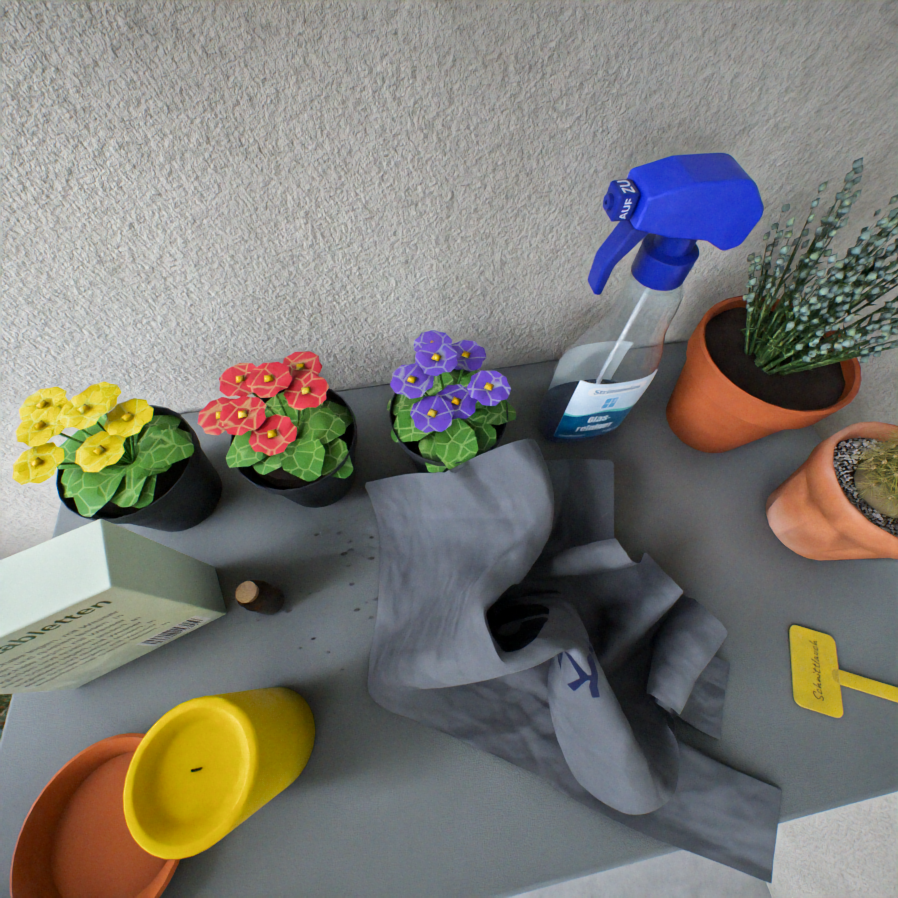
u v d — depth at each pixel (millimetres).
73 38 199
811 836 799
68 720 319
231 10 201
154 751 224
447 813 297
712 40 247
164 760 226
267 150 255
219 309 349
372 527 393
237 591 314
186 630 340
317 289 349
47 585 231
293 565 375
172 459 323
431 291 374
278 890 277
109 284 311
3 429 428
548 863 286
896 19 256
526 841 291
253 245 306
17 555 238
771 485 419
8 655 238
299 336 391
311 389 300
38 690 296
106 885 273
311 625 353
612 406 372
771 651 349
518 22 224
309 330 387
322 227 303
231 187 269
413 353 442
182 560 321
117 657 317
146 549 280
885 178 358
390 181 284
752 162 321
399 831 292
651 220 222
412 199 298
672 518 401
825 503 323
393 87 239
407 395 299
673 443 439
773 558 385
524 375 477
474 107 255
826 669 341
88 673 315
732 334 370
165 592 279
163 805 217
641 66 252
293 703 300
